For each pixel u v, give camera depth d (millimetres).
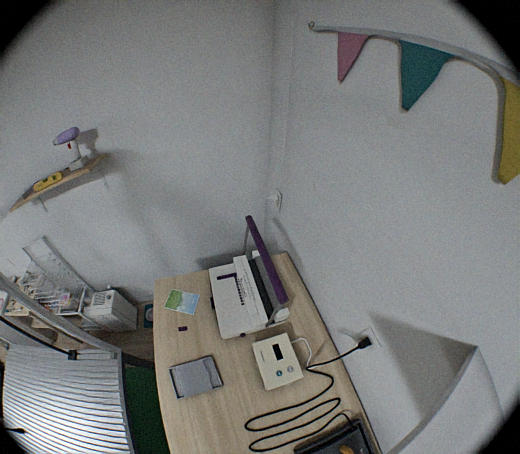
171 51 429
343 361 538
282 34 412
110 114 519
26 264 746
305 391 467
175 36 382
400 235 292
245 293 654
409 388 232
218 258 1436
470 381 72
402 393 248
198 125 717
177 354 557
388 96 216
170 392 446
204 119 705
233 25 405
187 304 714
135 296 1491
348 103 322
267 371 482
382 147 283
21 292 201
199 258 1371
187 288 773
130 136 633
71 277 996
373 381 367
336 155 433
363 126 310
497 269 93
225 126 759
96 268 1094
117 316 1117
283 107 626
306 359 555
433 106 142
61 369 422
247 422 387
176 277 812
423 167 207
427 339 218
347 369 510
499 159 68
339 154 420
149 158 745
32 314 620
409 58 124
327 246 580
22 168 397
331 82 340
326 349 577
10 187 391
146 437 566
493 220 98
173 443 302
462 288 156
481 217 119
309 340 609
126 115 558
